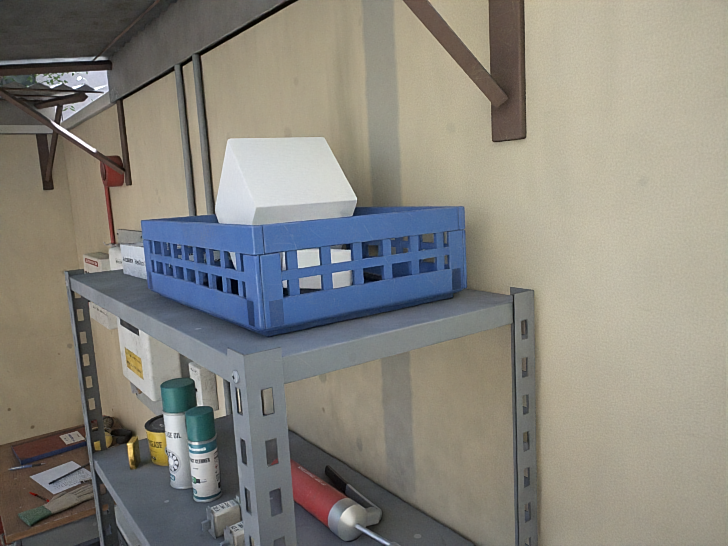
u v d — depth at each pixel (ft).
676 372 2.090
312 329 2.173
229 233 2.135
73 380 11.043
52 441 8.835
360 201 3.491
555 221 2.414
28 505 7.150
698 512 2.092
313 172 2.907
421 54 2.915
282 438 1.859
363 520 3.076
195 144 5.477
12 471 8.083
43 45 6.147
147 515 3.451
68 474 7.862
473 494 3.031
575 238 2.349
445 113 2.835
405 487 3.505
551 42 2.320
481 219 2.739
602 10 2.134
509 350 2.706
